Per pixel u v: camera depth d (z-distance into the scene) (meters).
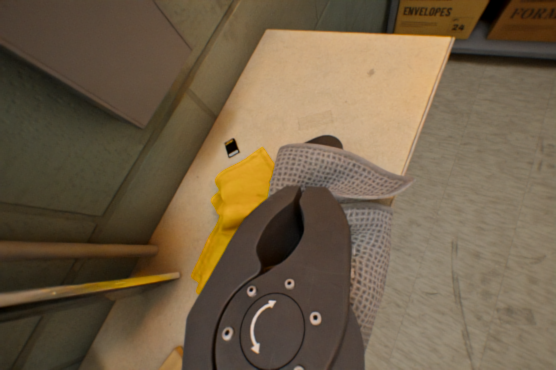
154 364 0.241
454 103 1.140
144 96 0.192
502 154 1.002
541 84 1.044
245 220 0.117
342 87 0.280
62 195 0.197
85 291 0.165
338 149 0.222
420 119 0.237
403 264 0.984
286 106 0.298
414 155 1.119
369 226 0.204
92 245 0.215
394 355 0.893
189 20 0.245
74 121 0.187
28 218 0.182
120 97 0.176
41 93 0.164
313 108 0.284
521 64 1.100
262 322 0.072
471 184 1.002
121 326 0.269
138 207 0.268
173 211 0.301
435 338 0.871
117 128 0.218
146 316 0.262
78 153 0.197
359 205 0.196
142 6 0.169
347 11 0.650
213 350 0.069
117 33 0.161
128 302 0.277
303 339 0.066
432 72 0.249
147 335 0.254
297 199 0.145
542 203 0.903
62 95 0.175
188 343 0.070
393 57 0.271
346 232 0.099
